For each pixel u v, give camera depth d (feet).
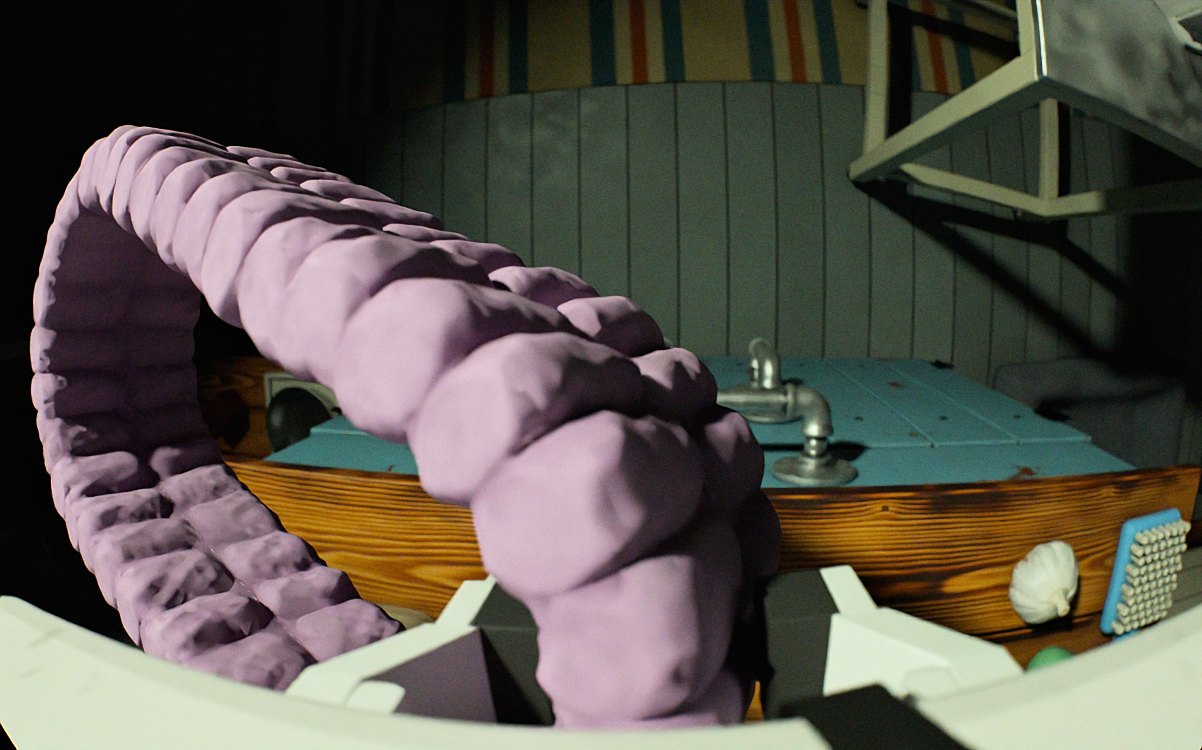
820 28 3.385
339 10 3.736
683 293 3.774
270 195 0.297
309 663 0.439
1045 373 3.167
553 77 3.650
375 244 0.269
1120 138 3.156
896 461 1.553
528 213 3.817
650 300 3.806
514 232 3.846
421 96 3.768
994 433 1.763
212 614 0.415
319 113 3.871
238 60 3.902
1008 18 2.786
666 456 0.262
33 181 4.413
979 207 3.436
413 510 1.326
